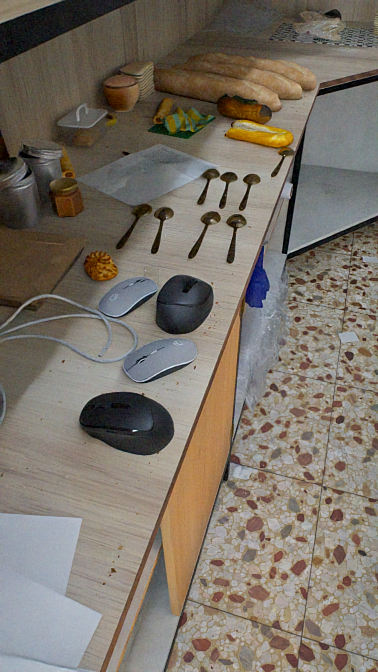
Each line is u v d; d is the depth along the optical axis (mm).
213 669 1178
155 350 684
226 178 1111
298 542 1406
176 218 999
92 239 945
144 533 521
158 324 757
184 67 1622
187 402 650
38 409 644
